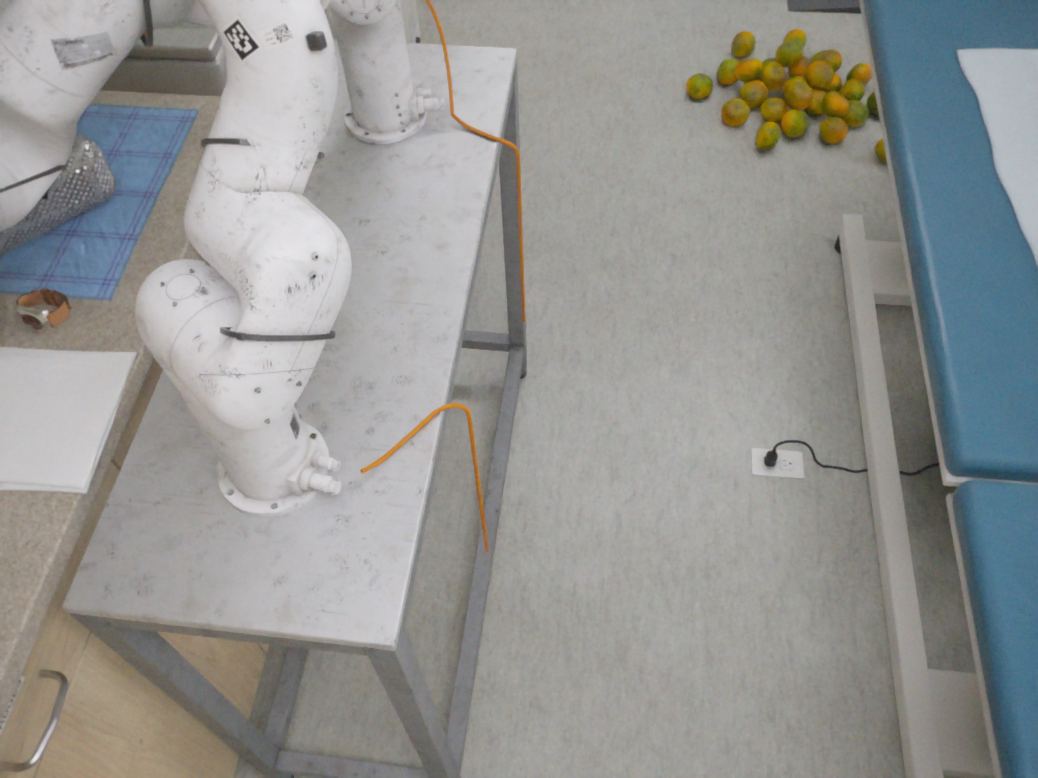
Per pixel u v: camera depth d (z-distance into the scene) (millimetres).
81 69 706
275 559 970
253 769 1692
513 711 1738
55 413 1047
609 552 1919
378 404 1079
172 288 774
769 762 1673
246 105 692
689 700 1741
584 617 1840
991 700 1156
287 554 972
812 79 2627
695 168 2580
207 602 944
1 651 898
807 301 2292
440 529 1961
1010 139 1695
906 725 1631
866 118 2629
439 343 1129
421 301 1168
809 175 2550
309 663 1803
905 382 2143
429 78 1429
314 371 1110
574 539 1938
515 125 1552
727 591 1863
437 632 1831
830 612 1831
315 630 924
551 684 1765
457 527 1962
